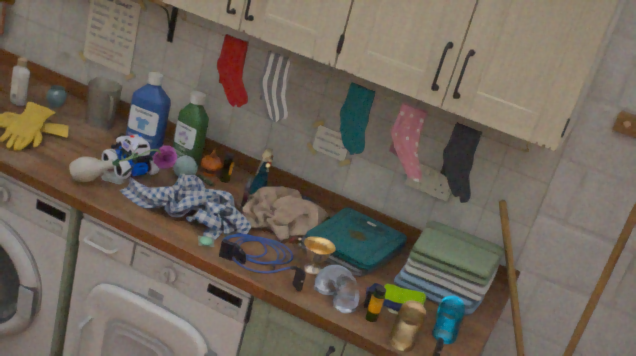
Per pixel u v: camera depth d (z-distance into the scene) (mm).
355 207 2715
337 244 2432
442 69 2143
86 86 3034
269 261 2350
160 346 2451
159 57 2875
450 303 2315
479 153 2494
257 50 2706
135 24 2871
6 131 2605
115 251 2427
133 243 2417
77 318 2618
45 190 2448
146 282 2450
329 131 2680
